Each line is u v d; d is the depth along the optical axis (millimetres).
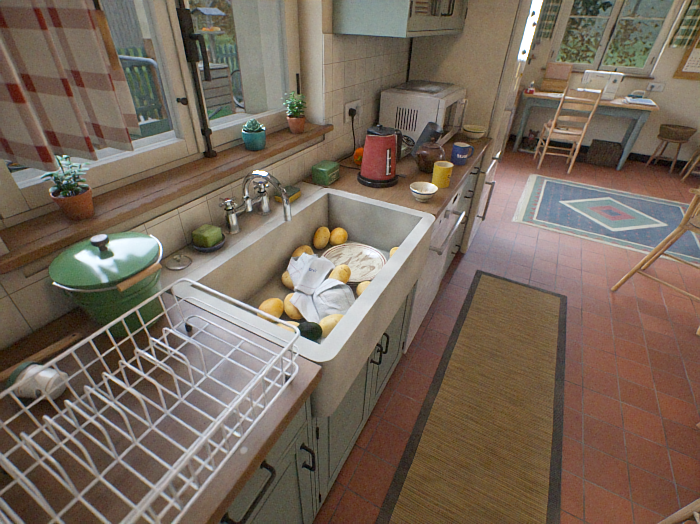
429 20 1490
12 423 618
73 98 573
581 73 4586
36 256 730
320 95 1525
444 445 1520
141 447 568
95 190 928
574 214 3390
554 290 2429
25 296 757
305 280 1193
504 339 2035
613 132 4755
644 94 4290
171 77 1010
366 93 1853
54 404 596
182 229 1068
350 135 1833
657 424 1636
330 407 869
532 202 3585
